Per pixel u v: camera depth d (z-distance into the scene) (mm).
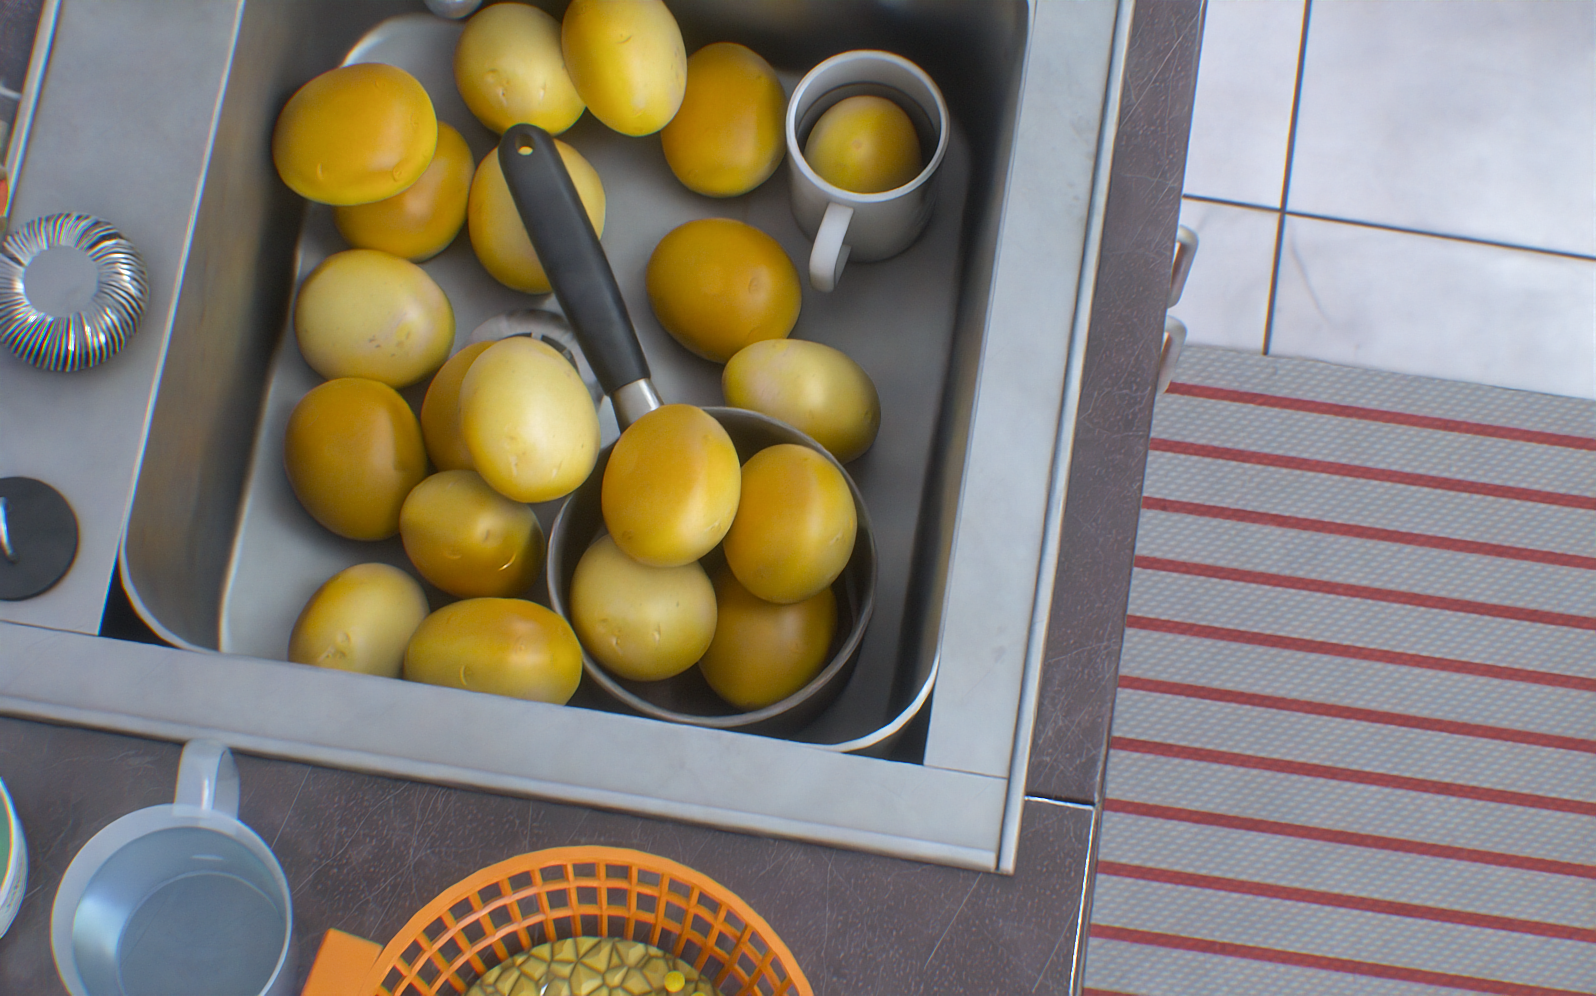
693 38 1810
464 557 1666
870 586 1655
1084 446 1581
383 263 1731
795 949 1510
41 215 1607
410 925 1416
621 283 1789
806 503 1625
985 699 1541
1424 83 2596
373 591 1671
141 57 1631
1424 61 2602
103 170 1614
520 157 1705
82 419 1577
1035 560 1561
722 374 1774
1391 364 2529
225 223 1658
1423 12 2614
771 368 1702
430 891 1517
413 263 1770
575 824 1526
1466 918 2401
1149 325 1599
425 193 1743
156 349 1588
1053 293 1600
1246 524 2485
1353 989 2385
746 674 1666
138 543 1582
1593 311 2543
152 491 1595
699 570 1665
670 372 1774
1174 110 1632
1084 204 1613
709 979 1506
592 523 1732
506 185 1743
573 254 1697
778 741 1535
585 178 1757
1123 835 2416
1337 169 2575
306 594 1737
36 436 1574
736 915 1515
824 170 1731
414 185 1742
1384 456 2502
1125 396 1589
